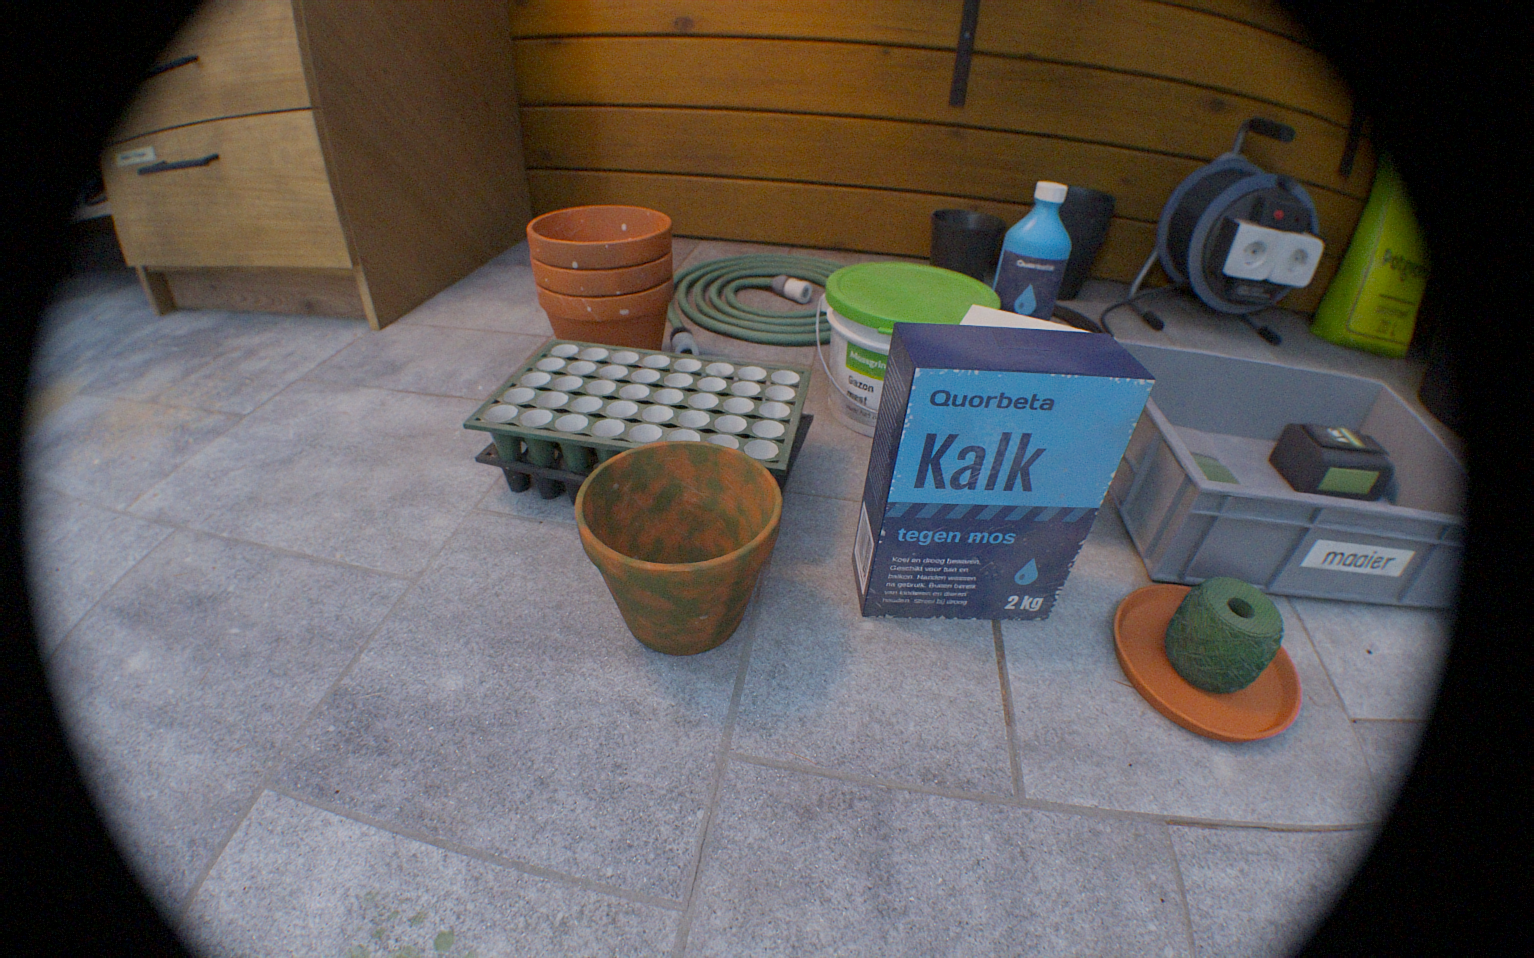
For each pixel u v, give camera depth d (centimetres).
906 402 40.1
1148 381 38.5
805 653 49.2
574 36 116.2
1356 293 100.7
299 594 52.0
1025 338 42.3
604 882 35.3
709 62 114.6
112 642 46.0
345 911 32.7
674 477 52.0
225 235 87.9
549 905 34.1
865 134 117.3
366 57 81.2
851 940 33.2
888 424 44.7
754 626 51.2
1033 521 45.7
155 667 44.7
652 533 53.3
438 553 56.9
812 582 55.3
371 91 83.8
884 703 45.7
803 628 51.2
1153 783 40.5
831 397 77.4
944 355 39.7
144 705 41.8
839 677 47.5
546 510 62.2
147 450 68.7
